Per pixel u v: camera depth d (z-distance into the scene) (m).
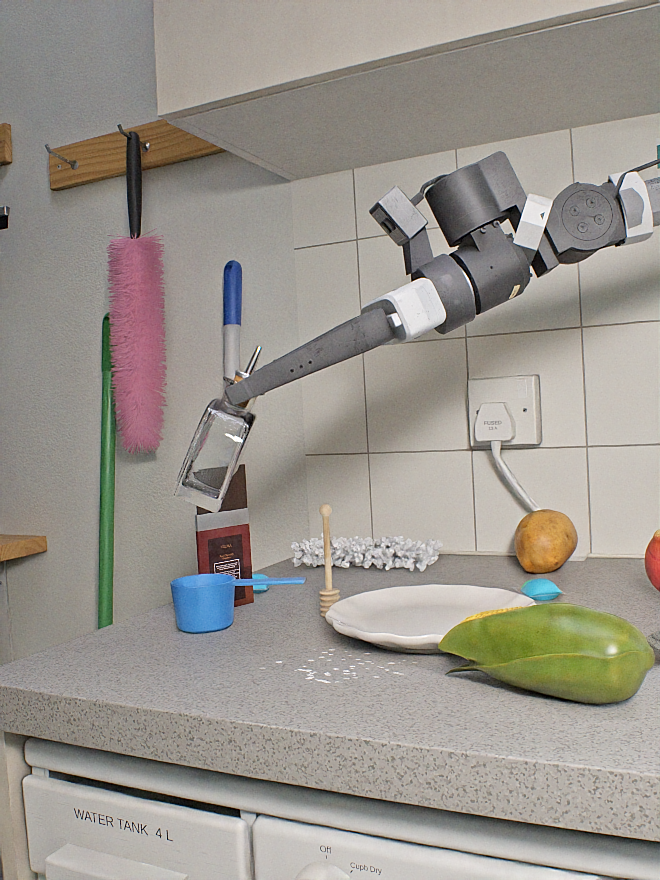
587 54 0.789
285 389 1.213
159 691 0.601
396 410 1.131
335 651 0.682
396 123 0.964
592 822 0.437
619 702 0.527
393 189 0.674
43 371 1.422
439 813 0.516
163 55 0.893
